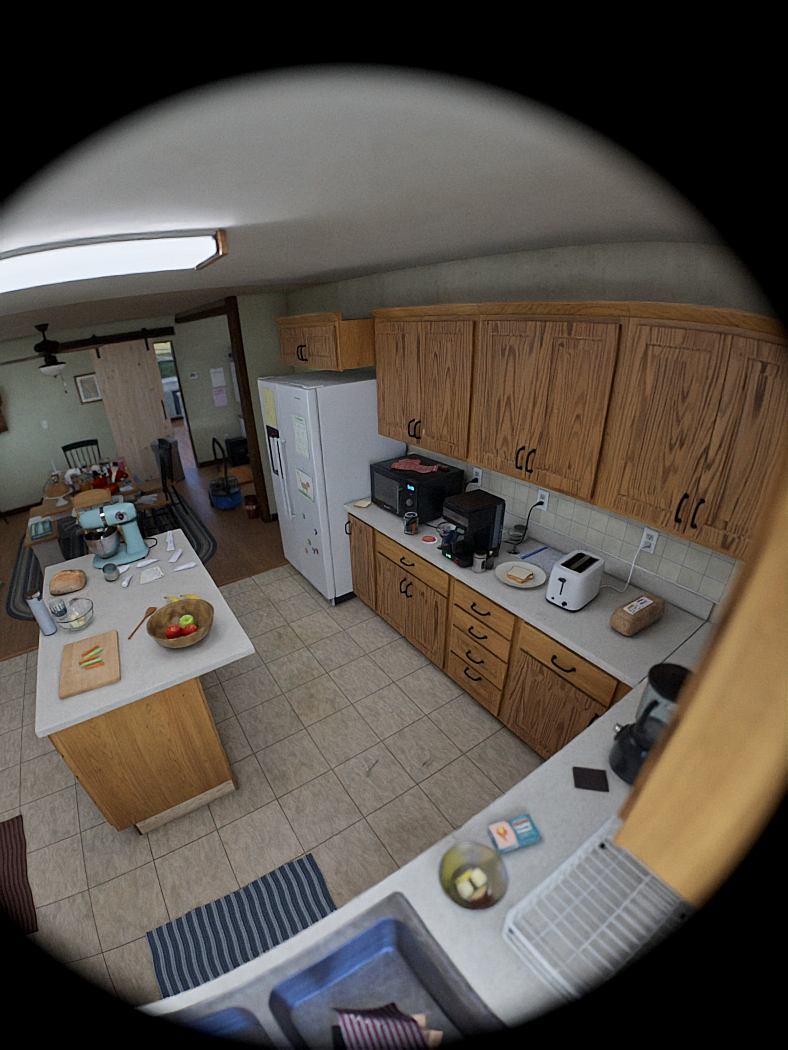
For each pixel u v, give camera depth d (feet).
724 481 4.373
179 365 21.475
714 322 3.946
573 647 5.748
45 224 2.696
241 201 3.086
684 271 4.695
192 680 5.925
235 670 9.946
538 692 6.671
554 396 5.931
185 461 25.583
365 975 3.201
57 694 5.442
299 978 2.857
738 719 1.436
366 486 10.685
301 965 2.847
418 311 7.679
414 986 3.094
